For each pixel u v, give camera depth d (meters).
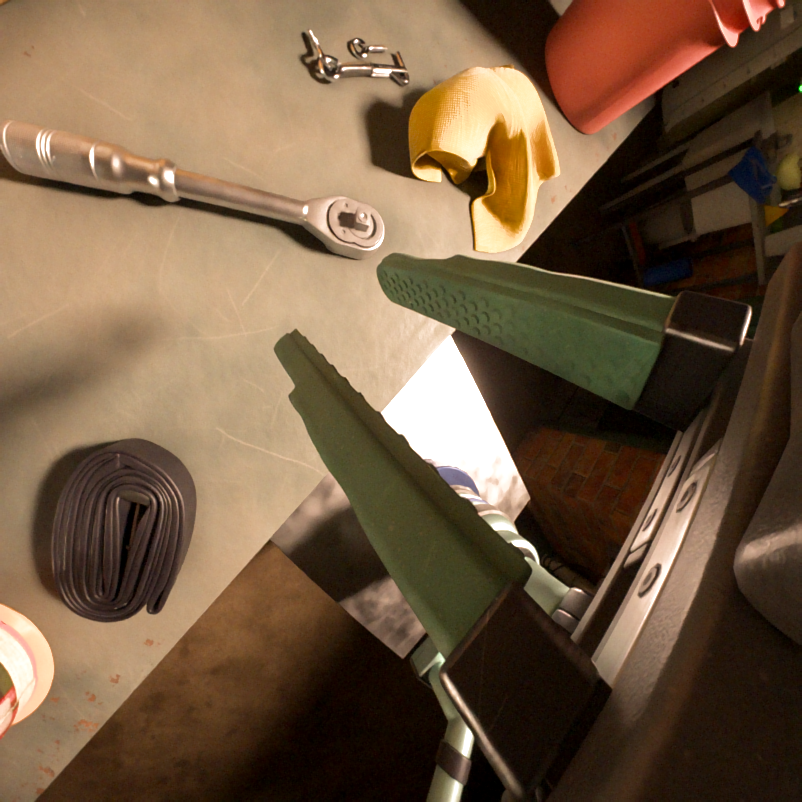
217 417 0.186
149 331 0.164
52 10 0.121
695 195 1.014
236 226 0.181
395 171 0.227
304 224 0.188
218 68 0.165
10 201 0.125
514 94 0.191
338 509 0.368
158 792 0.843
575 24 0.250
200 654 0.901
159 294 0.165
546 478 1.215
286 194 0.193
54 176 0.124
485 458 0.470
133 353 0.161
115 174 0.132
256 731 1.002
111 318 0.154
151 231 0.159
